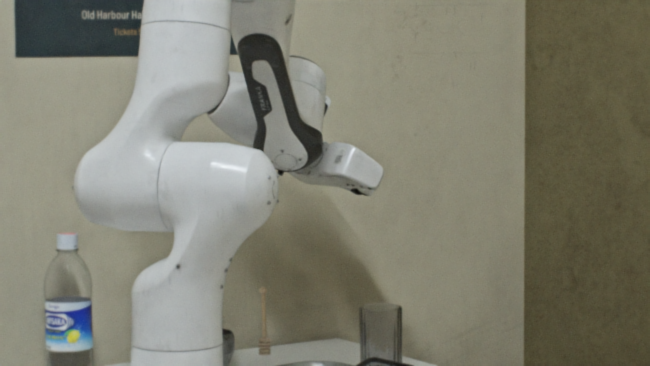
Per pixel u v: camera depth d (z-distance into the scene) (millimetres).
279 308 2855
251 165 2005
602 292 2943
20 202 2599
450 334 3047
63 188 2634
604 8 2902
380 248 2954
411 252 2989
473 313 3071
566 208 3014
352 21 2891
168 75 2032
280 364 2676
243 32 2328
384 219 2954
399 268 2978
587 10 2940
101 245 2675
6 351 2604
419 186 2989
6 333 2602
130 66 2680
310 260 2881
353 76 2900
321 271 2894
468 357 3072
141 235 2710
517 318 3125
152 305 2033
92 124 2652
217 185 1997
